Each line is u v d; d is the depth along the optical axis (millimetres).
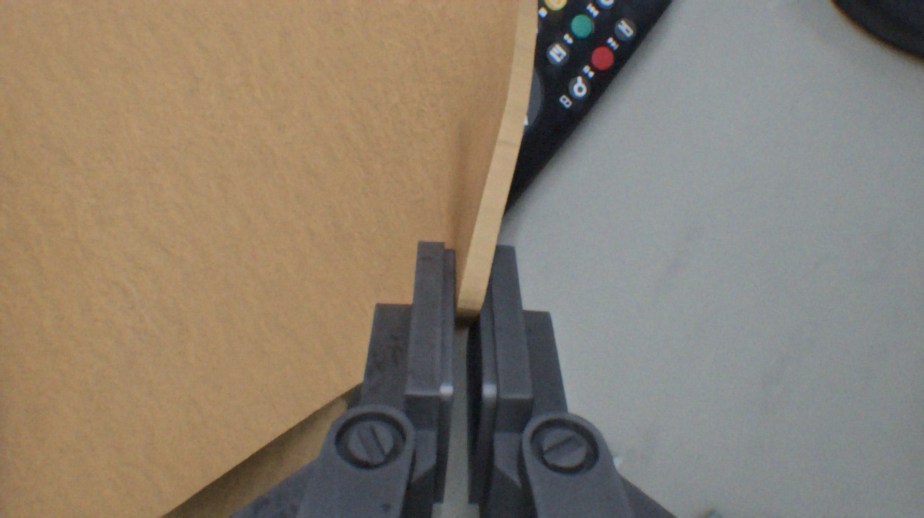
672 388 233
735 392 238
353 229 151
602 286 226
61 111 138
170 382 145
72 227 140
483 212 103
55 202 139
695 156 230
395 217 148
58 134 138
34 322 141
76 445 140
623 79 223
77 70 137
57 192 139
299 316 153
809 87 237
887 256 248
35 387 140
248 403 152
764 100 234
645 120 225
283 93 141
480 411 94
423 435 92
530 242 220
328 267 153
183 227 143
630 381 230
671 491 235
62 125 138
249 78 139
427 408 90
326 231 150
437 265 112
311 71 140
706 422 237
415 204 144
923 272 252
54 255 140
